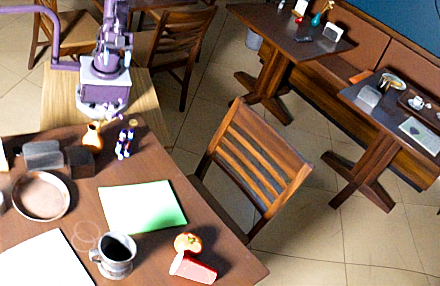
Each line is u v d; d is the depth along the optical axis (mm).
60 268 575
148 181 955
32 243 601
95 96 1247
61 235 657
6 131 1624
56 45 1187
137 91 1507
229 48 3525
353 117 2582
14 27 2582
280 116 2618
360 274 1381
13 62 2196
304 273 1360
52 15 1121
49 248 608
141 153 1055
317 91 2858
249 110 1240
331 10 3120
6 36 2428
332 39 2556
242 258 774
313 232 1654
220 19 4138
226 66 3178
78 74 1466
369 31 2825
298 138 2483
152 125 1337
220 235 838
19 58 2265
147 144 1102
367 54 2837
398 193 2085
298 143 2427
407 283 1360
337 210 1856
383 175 2265
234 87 2894
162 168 1024
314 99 2881
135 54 2092
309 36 2490
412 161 2156
